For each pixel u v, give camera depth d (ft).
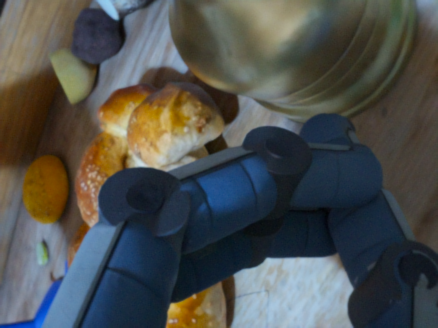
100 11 1.272
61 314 0.215
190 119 0.883
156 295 0.246
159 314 0.243
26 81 1.510
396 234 0.340
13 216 1.827
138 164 0.992
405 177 0.739
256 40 0.620
